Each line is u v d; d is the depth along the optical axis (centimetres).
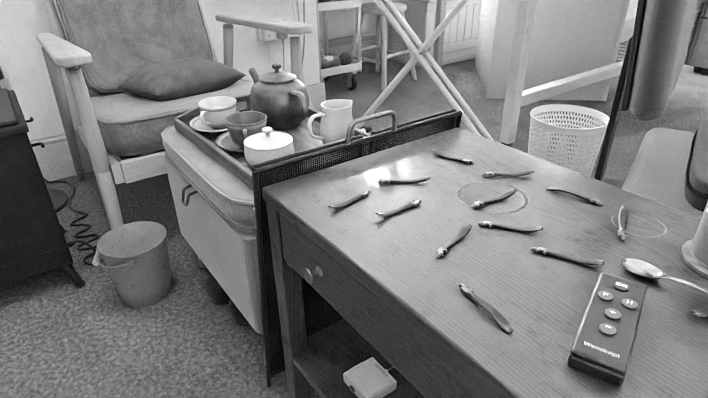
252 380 103.8
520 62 192.6
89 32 158.5
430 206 67.3
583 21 247.1
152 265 120.2
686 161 94.8
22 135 111.4
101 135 133.9
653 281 52.3
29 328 118.8
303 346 87.4
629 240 59.2
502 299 50.2
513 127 206.9
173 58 172.3
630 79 75.5
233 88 153.2
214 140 110.4
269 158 90.9
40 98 179.1
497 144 86.2
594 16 245.3
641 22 71.9
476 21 342.6
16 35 167.8
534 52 257.4
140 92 149.0
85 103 116.5
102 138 134.9
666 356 43.2
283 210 68.8
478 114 249.5
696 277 52.8
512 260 56.1
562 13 246.6
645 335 45.5
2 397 101.1
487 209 66.3
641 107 75.0
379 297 53.7
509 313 48.4
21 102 176.1
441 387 49.8
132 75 155.9
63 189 183.8
